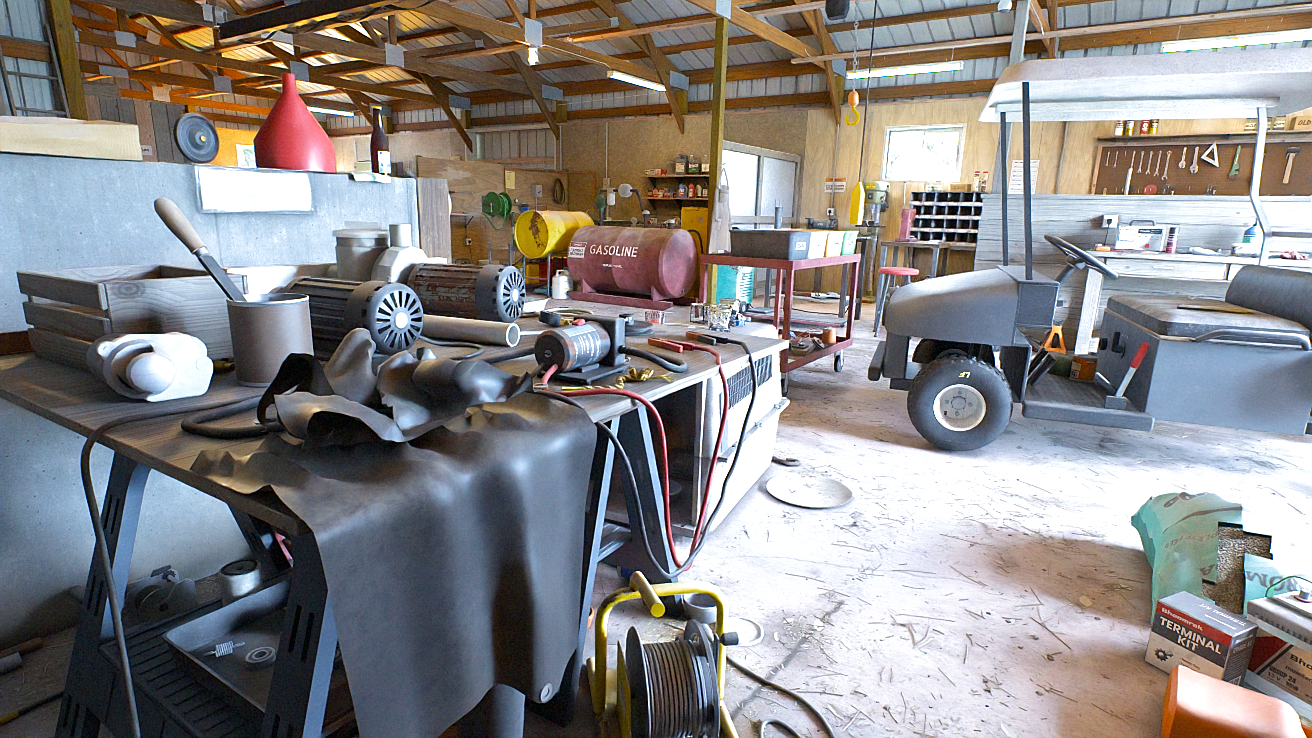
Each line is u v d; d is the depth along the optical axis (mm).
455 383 808
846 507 2577
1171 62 2559
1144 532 2176
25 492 1619
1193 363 2827
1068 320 5849
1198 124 7000
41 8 6257
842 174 9130
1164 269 4918
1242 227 5107
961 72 8297
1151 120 7141
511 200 10333
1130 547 2320
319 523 607
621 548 1832
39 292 1127
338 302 1193
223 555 2016
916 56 8509
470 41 10763
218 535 1995
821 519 2470
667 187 10696
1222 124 6897
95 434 814
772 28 7208
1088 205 5620
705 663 1309
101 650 1288
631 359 1308
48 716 1437
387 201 2273
